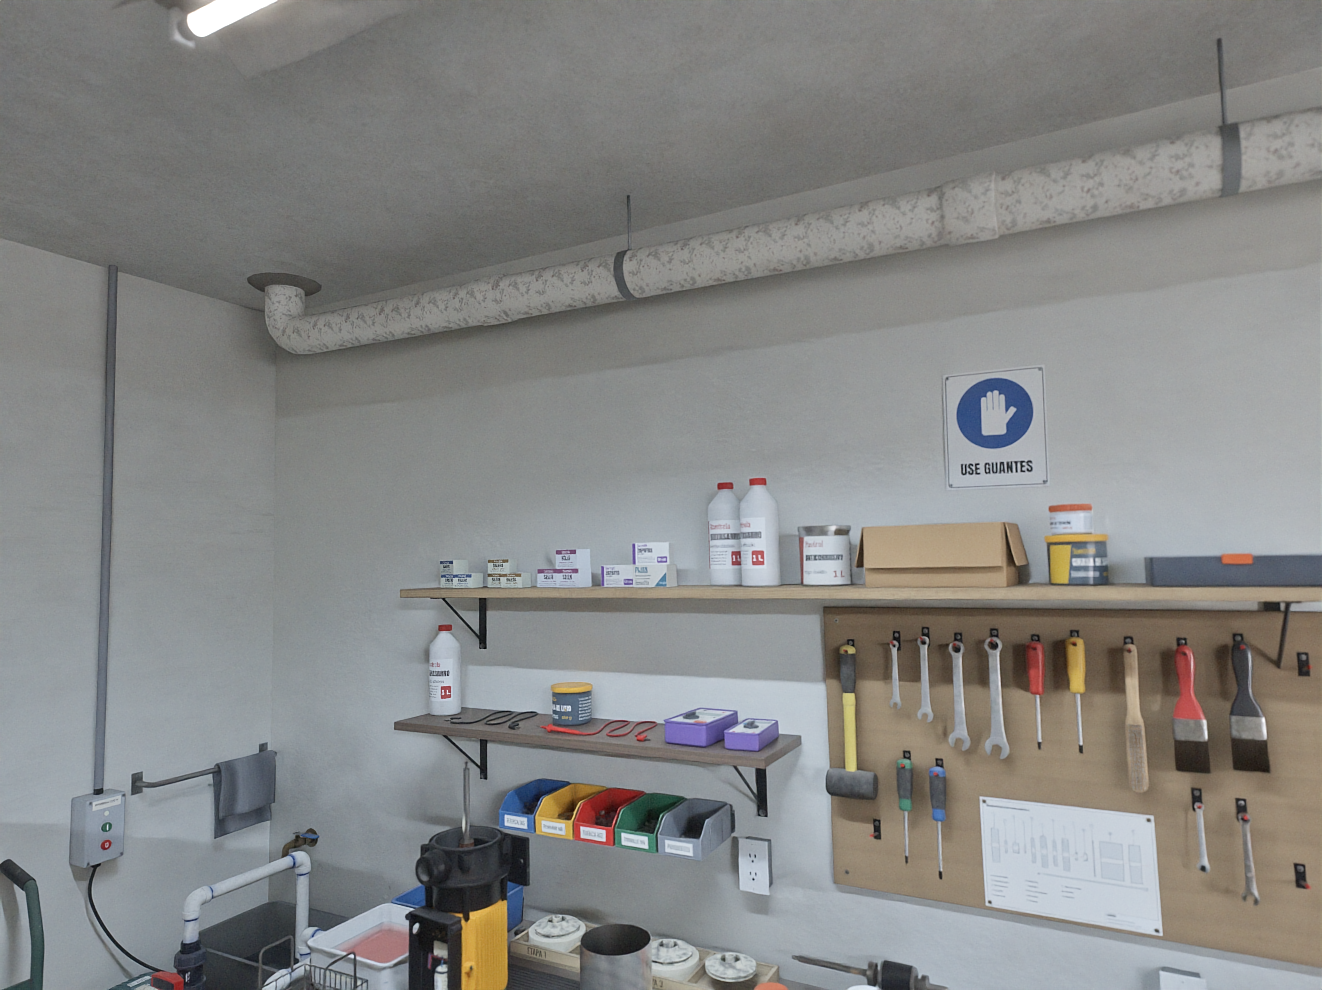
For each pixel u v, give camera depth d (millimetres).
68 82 1478
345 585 2629
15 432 2159
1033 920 1662
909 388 1834
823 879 1864
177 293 2558
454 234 2185
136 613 2397
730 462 2027
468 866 1686
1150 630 1580
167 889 2433
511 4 1292
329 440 2701
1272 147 1340
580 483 2231
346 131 1658
